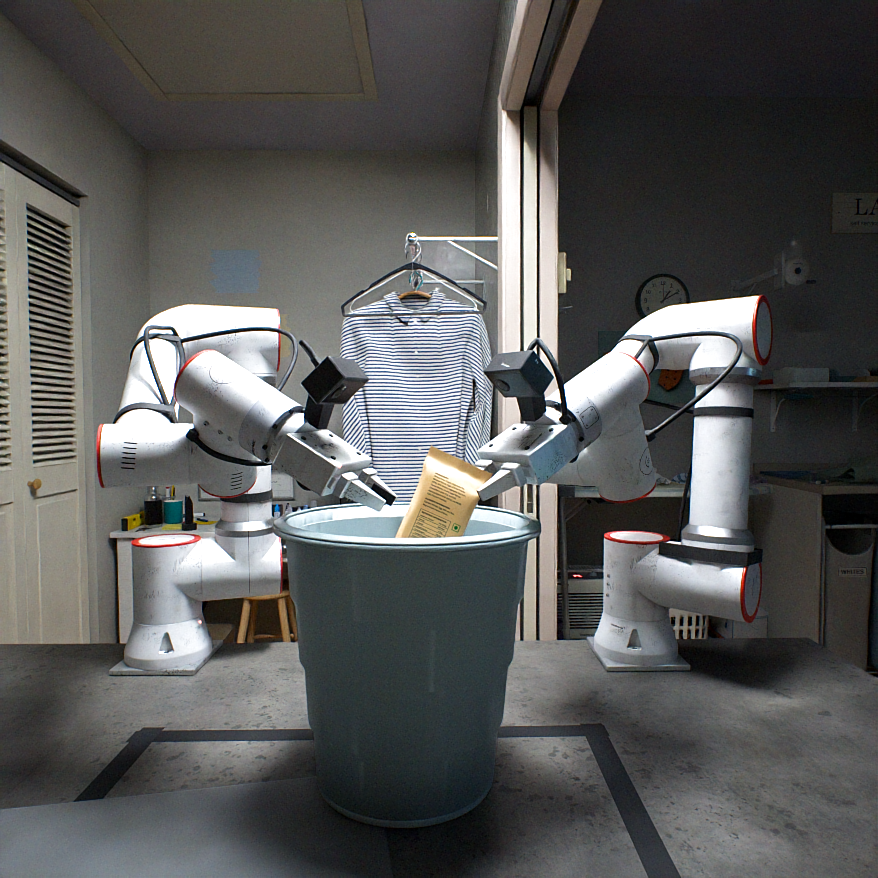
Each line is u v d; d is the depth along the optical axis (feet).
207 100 7.989
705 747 2.758
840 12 7.658
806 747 2.749
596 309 9.777
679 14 7.709
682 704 3.173
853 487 8.126
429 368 6.764
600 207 9.720
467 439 6.751
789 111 9.721
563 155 9.680
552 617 5.949
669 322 3.608
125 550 8.336
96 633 8.106
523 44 4.736
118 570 8.344
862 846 2.109
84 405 7.995
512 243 5.812
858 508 9.974
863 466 8.893
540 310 5.841
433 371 6.776
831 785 2.463
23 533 6.766
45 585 7.175
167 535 3.889
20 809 2.309
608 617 3.755
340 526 2.867
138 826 2.214
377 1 6.167
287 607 9.516
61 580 7.488
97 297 8.116
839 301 9.845
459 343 6.709
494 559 2.176
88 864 2.023
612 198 9.719
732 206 9.758
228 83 7.634
